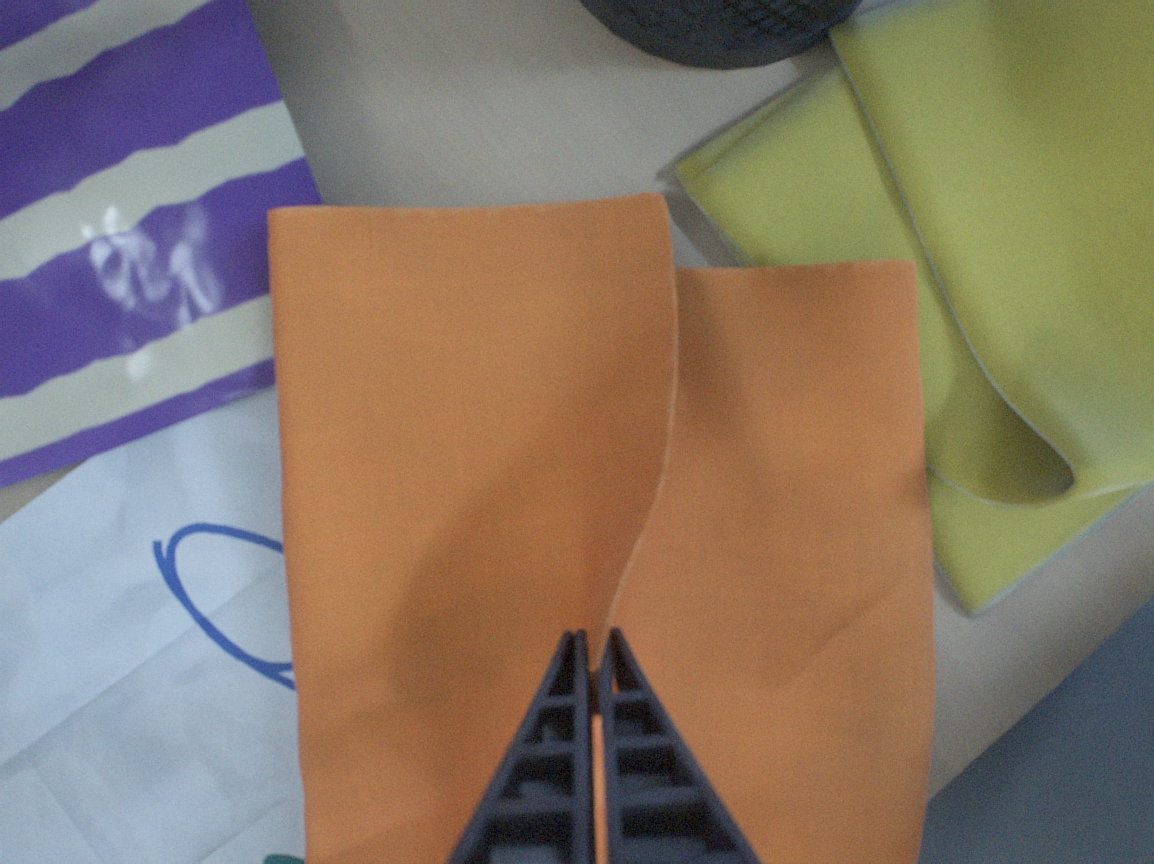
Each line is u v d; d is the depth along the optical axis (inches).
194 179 5.95
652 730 4.59
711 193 6.39
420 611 6.08
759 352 6.27
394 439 6.11
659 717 4.39
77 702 6.26
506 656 6.14
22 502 6.33
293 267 5.64
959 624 6.53
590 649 5.76
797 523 6.21
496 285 6.35
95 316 6.10
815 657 6.19
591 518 5.98
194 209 5.96
